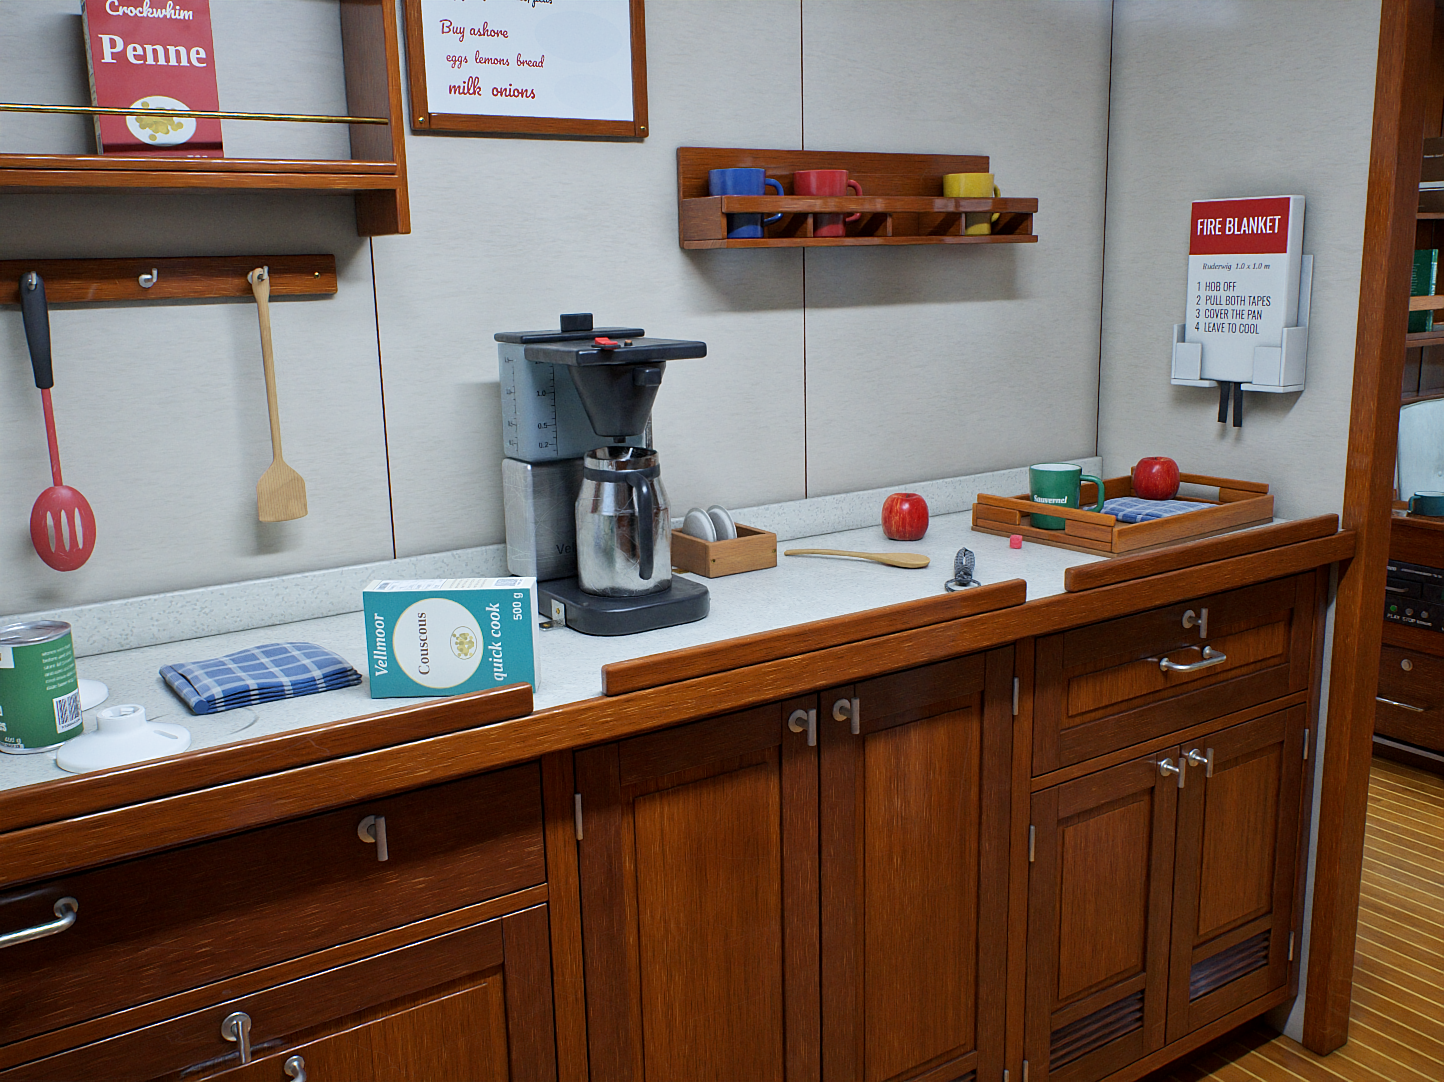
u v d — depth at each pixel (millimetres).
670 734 1444
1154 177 2278
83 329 1493
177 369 1555
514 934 1375
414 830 1293
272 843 1216
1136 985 1995
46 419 1446
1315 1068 2198
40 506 1453
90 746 1198
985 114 2181
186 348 1557
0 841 1050
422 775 1242
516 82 1719
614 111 1802
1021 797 1780
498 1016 1388
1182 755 1965
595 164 1808
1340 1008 2232
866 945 1668
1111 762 1875
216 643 1580
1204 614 1889
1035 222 2283
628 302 1871
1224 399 2172
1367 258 1977
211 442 1589
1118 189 2344
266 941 1228
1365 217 1972
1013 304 2286
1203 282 2168
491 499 1804
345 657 1511
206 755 1130
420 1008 1332
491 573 1804
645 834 1451
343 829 1252
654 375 1535
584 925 1422
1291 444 2129
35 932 1078
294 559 1668
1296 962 2237
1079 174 2323
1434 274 3402
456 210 1711
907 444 2204
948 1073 1790
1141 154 2294
